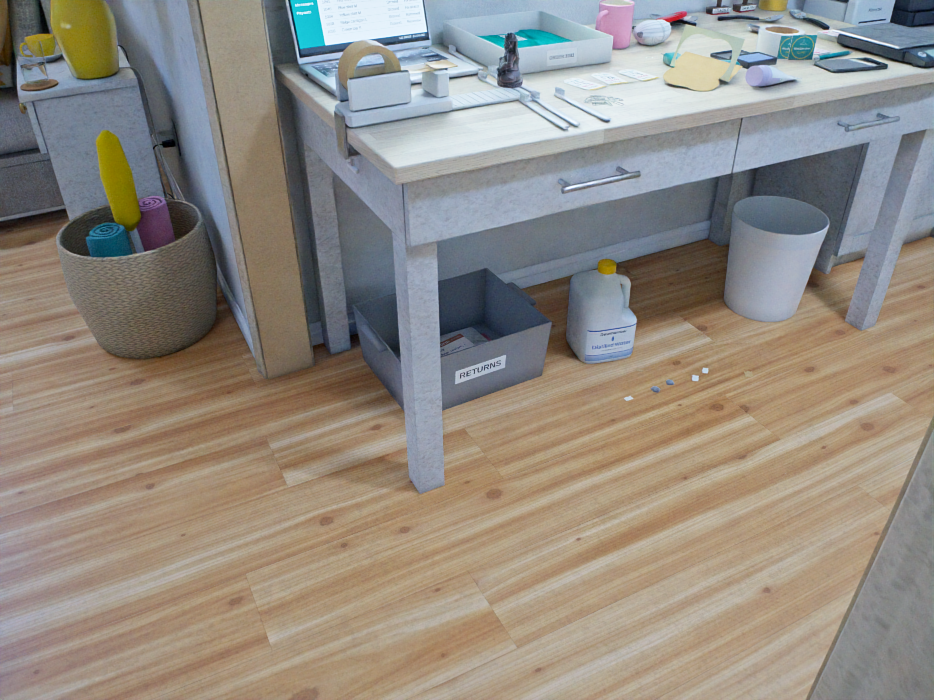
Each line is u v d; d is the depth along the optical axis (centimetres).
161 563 150.9
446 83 137.2
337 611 141.8
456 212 131.2
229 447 179.0
